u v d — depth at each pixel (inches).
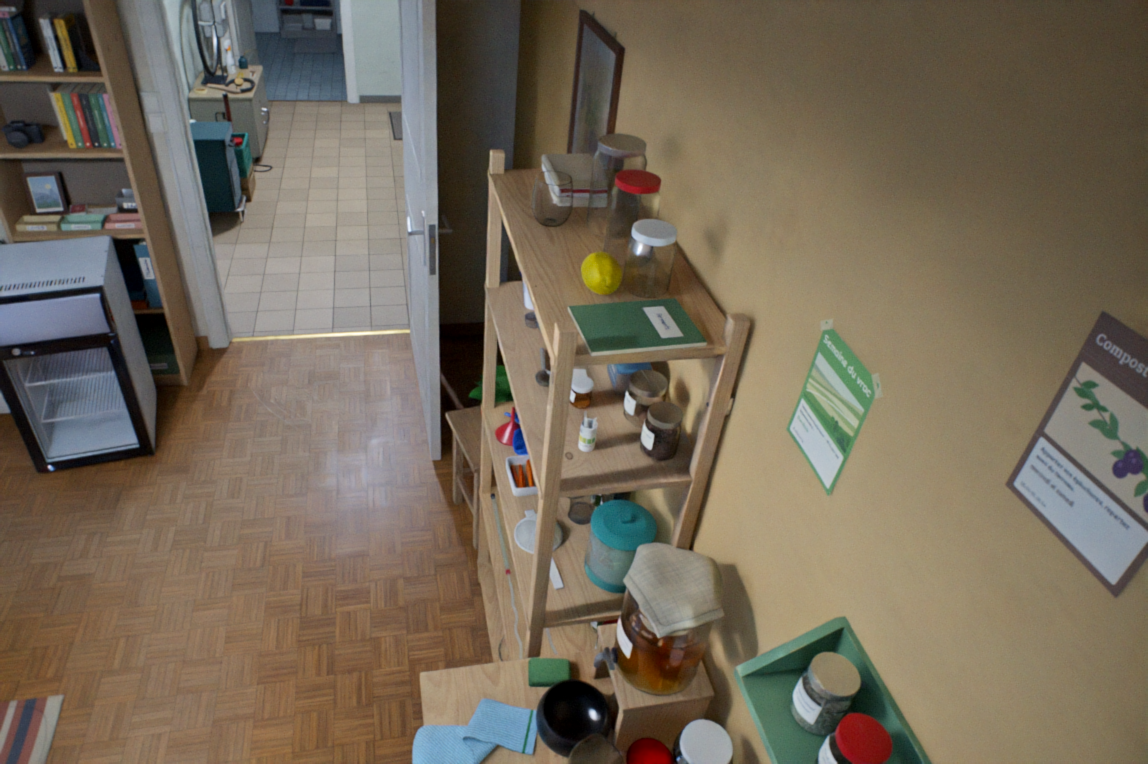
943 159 33.80
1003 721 32.36
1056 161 28.17
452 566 112.55
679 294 57.88
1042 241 28.98
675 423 59.22
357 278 175.97
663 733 61.17
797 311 46.71
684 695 58.55
